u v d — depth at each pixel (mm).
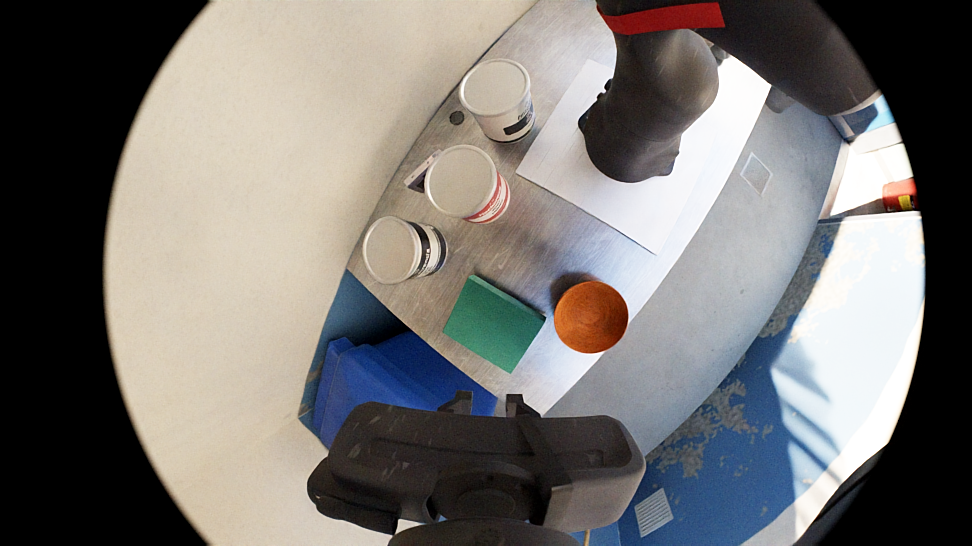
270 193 258
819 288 779
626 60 158
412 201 468
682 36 126
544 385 455
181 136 103
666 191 374
